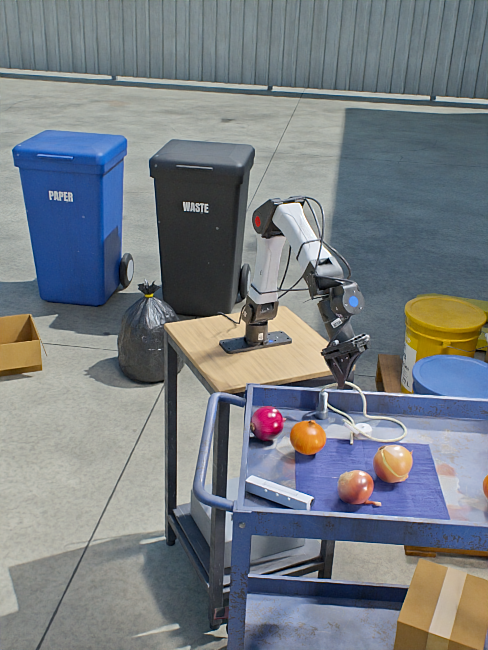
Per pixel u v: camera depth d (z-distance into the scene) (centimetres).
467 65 1116.2
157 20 1147.7
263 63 1152.5
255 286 205.9
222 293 412.5
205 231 396.5
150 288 355.6
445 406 191.6
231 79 1168.3
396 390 331.2
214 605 222.7
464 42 1101.8
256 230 196.2
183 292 415.5
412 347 314.8
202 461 162.3
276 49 1141.9
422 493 164.5
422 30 1102.6
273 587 219.0
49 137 405.2
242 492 153.7
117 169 416.6
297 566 233.3
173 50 1159.4
